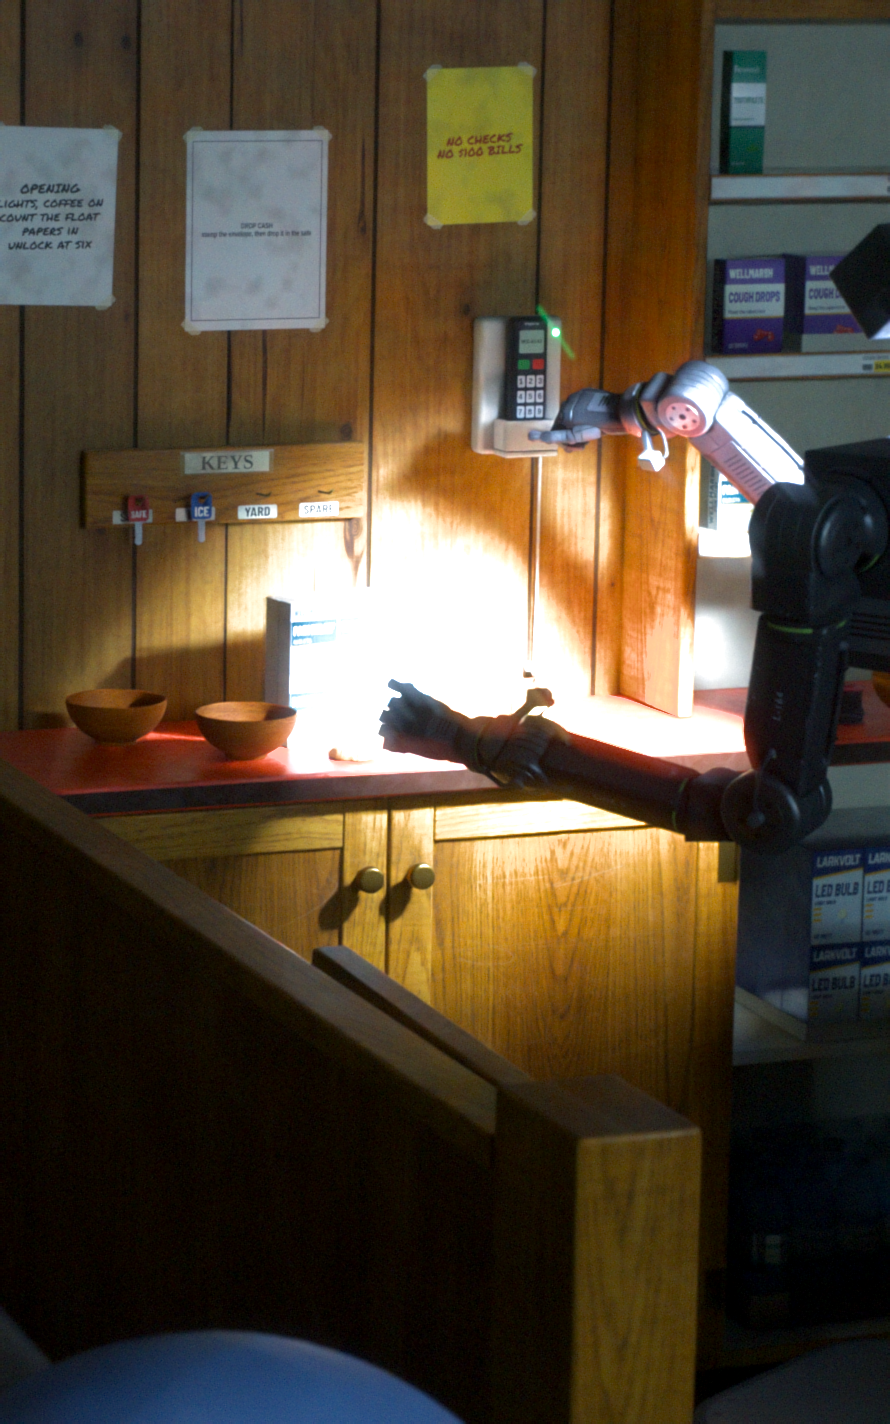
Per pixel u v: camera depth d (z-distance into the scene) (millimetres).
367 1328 3344
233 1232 3641
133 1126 3896
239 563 4939
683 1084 4911
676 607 4983
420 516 5014
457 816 4741
